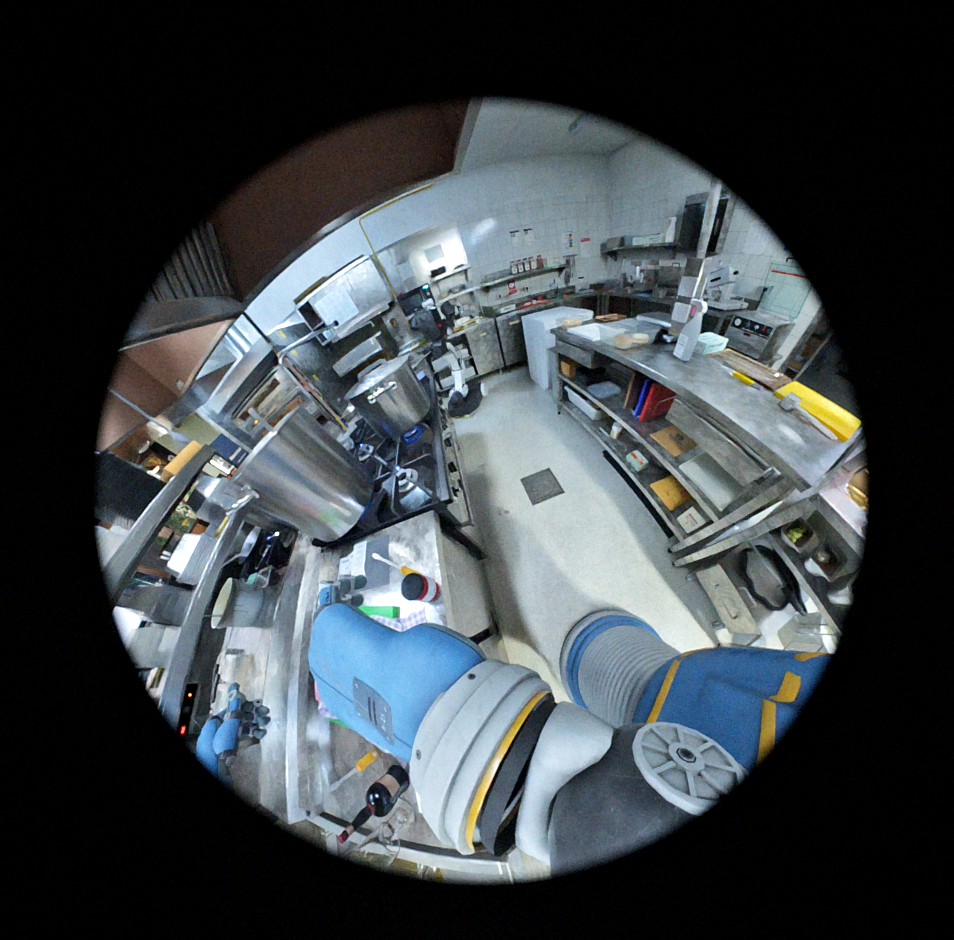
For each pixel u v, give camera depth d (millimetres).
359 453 960
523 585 1151
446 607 415
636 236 1336
